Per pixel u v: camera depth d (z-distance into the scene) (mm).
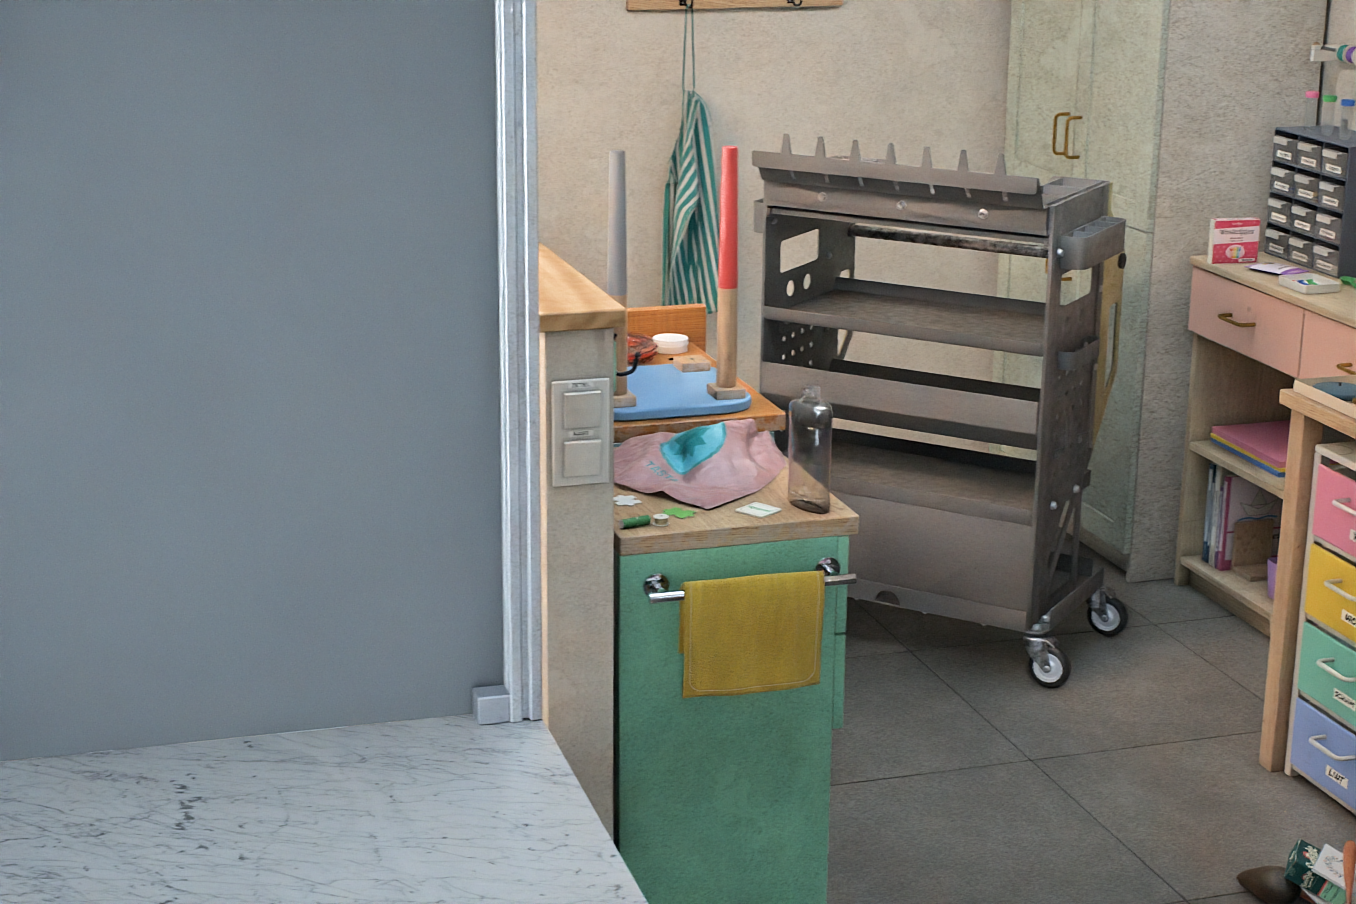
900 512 4826
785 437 5066
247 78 2478
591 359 3152
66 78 2426
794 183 4749
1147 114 5095
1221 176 5156
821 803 3491
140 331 2525
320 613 2677
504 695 2732
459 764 2624
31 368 2504
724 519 3345
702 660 3283
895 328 4716
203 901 2299
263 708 2692
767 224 4829
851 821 4140
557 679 3276
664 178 5635
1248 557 5249
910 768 4365
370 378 2612
